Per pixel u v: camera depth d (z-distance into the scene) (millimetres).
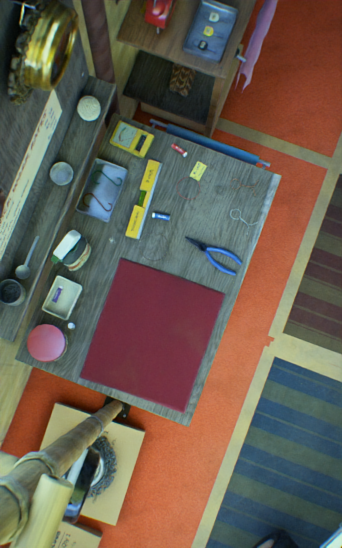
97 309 2088
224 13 2113
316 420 2801
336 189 2912
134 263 2102
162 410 2054
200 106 2515
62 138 1871
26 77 1275
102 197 2125
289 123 2945
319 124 2945
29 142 1594
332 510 2761
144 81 2525
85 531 2661
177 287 2094
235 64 2785
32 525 666
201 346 2074
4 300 1824
